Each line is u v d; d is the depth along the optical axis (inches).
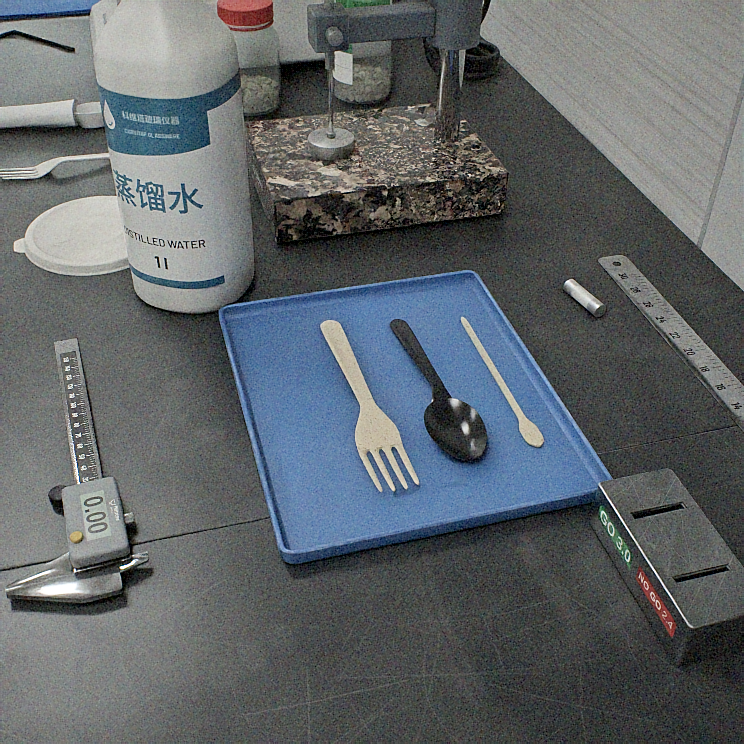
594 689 17.87
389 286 27.79
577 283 27.94
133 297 27.75
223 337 26.30
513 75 41.40
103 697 17.60
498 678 18.02
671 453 22.92
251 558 20.21
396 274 28.91
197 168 24.06
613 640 18.73
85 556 19.42
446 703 17.60
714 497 21.80
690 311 27.59
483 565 20.15
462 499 21.48
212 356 25.63
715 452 22.97
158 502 21.43
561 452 22.72
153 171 24.07
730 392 24.68
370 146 31.87
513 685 17.91
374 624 18.94
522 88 40.29
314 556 19.97
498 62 42.57
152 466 22.33
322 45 28.72
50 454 22.59
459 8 28.87
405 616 19.10
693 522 19.52
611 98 34.46
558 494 21.64
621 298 28.06
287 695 17.68
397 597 19.47
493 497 21.54
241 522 21.04
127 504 21.37
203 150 23.85
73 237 29.86
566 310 27.54
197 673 18.02
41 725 17.14
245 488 21.81
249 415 23.11
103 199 31.68
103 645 18.47
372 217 30.23
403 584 19.73
